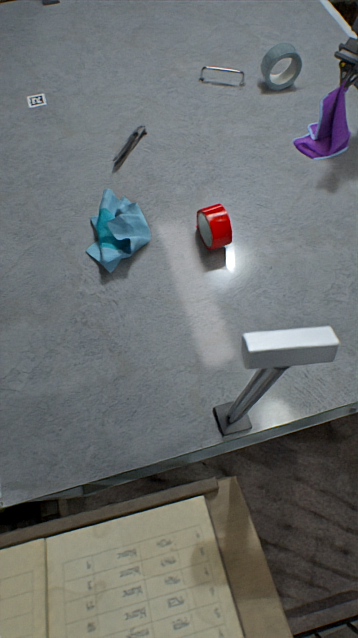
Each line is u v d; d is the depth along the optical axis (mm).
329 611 1322
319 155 1044
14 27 1322
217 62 1224
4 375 802
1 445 744
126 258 918
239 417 708
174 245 931
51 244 938
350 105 1131
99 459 731
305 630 1301
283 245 927
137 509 493
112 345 827
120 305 866
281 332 380
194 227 953
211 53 1244
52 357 817
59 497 1042
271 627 418
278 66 1211
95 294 879
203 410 766
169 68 1215
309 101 1140
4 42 1287
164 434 748
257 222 956
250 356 368
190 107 1137
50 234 951
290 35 1278
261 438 1347
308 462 1524
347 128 1001
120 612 422
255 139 1077
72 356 818
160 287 884
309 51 1241
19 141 1089
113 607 425
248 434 746
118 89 1176
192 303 865
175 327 842
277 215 965
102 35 1294
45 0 1368
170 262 911
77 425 758
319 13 1329
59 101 1157
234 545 472
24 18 1344
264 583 445
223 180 1015
